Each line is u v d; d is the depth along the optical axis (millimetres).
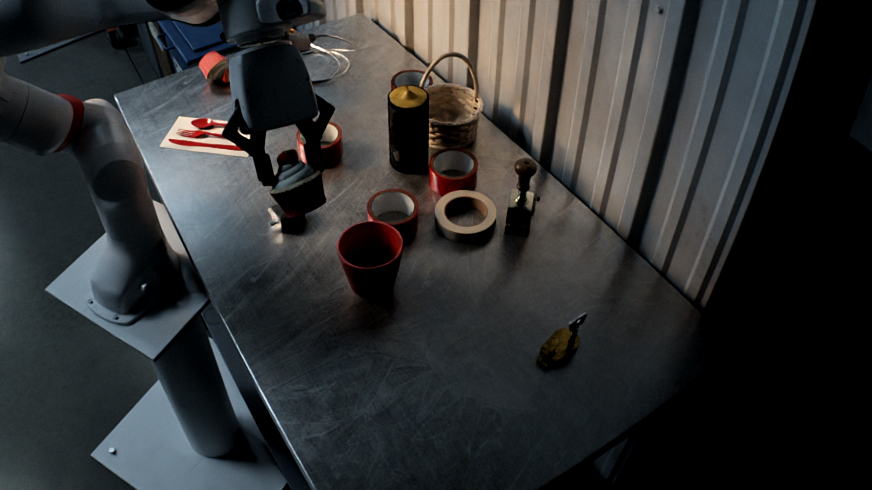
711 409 1232
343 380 1095
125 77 3482
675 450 1317
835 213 2439
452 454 984
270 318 1196
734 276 1039
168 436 1988
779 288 991
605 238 1274
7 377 2173
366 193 1411
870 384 1861
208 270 1286
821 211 895
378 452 996
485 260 1259
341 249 1191
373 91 1669
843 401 1837
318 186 899
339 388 1084
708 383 1169
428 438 1007
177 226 1377
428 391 1068
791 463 1722
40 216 2757
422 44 1779
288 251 1309
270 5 870
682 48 1005
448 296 1205
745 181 980
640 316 1135
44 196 2848
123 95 1735
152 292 1454
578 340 1098
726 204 1029
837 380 1898
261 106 889
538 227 1309
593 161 1324
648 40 1080
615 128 1222
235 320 1197
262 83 890
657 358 1068
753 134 934
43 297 2434
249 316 1202
